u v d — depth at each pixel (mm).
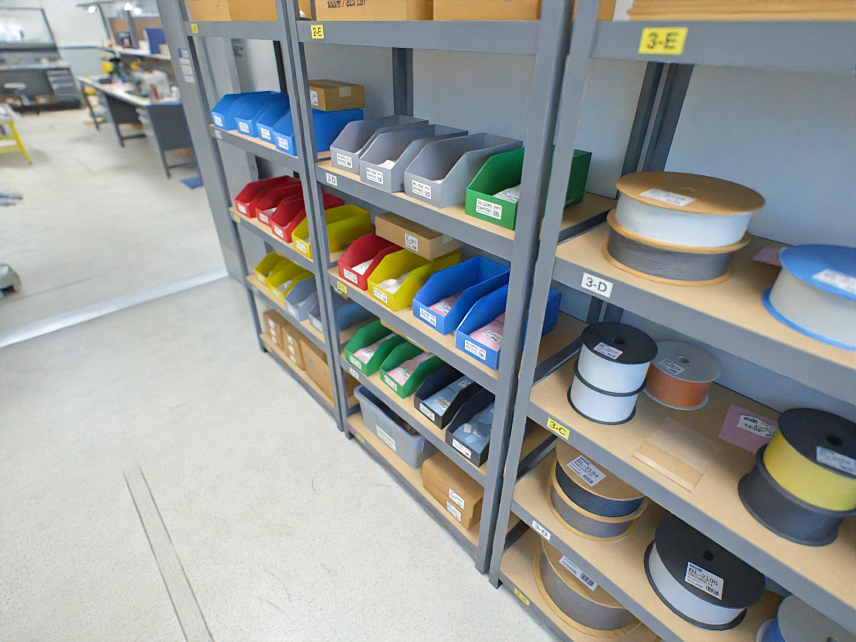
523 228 945
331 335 1905
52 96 10591
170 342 2893
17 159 6729
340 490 1981
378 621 1548
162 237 4307
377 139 1325
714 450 1003
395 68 1626
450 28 903
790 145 918
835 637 948
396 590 1632
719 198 795
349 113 1662
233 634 1513
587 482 1172
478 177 1096
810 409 851
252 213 2183
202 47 2473
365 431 2110
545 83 793
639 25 658
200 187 5619
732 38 585
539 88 804
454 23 891
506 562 1599
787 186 945
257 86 2514
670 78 1010
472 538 1673
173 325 3056
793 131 906
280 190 2187
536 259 1007
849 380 626
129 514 1881
